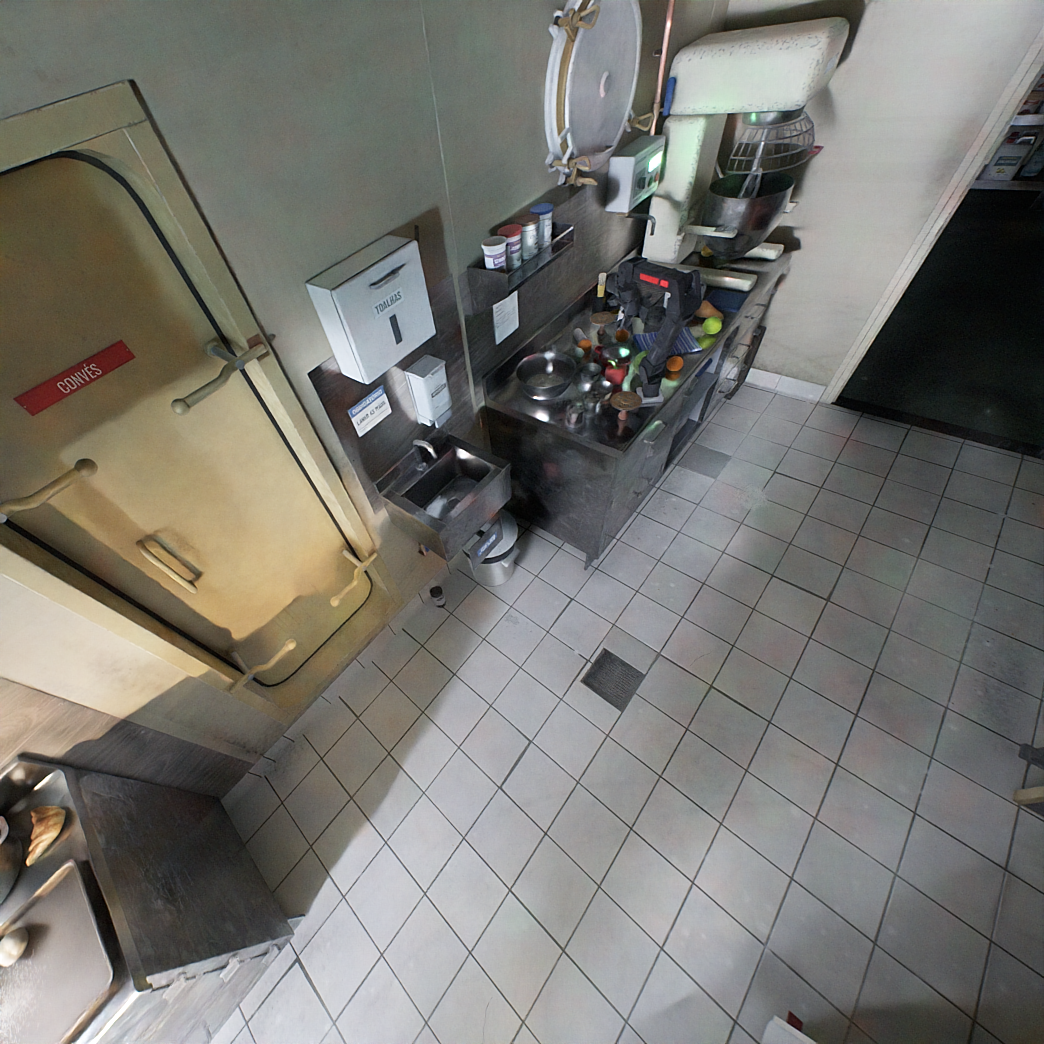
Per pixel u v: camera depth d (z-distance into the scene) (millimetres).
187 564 1340
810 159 2024
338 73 940
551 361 1825
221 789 1769
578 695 1886
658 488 2477
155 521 1209
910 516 2099
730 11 1898
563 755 1759
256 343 1060
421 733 1911
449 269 1414
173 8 725
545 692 1919
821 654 1808
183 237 872
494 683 1983
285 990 1488
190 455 1198
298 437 1284
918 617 1825
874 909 1351
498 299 1453
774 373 2722
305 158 967
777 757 1626
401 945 1502
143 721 1336
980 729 1566
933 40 1617
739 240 1918
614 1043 1285
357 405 1379
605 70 1419
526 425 1794
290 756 1954
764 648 1863
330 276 1079
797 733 1659
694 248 2272
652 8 1555
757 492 2337
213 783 1715
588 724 1811
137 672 1243
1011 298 2883
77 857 1038
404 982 1445
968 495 2109
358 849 1694
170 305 1009
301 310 1117
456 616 2222
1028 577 1840
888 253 2052
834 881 1403
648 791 1636
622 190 1793
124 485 1110
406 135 1110
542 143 1461
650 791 1635
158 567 1276
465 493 1729
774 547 2131
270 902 1483
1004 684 1633
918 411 2467
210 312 1077
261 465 1373
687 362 1756
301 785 1872
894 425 2440
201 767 1621
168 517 1231
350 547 1870
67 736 1174
